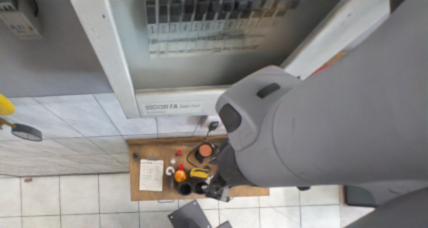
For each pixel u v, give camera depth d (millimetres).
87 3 117
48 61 271
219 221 1598
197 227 1170
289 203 1587
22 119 465
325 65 285
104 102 396
